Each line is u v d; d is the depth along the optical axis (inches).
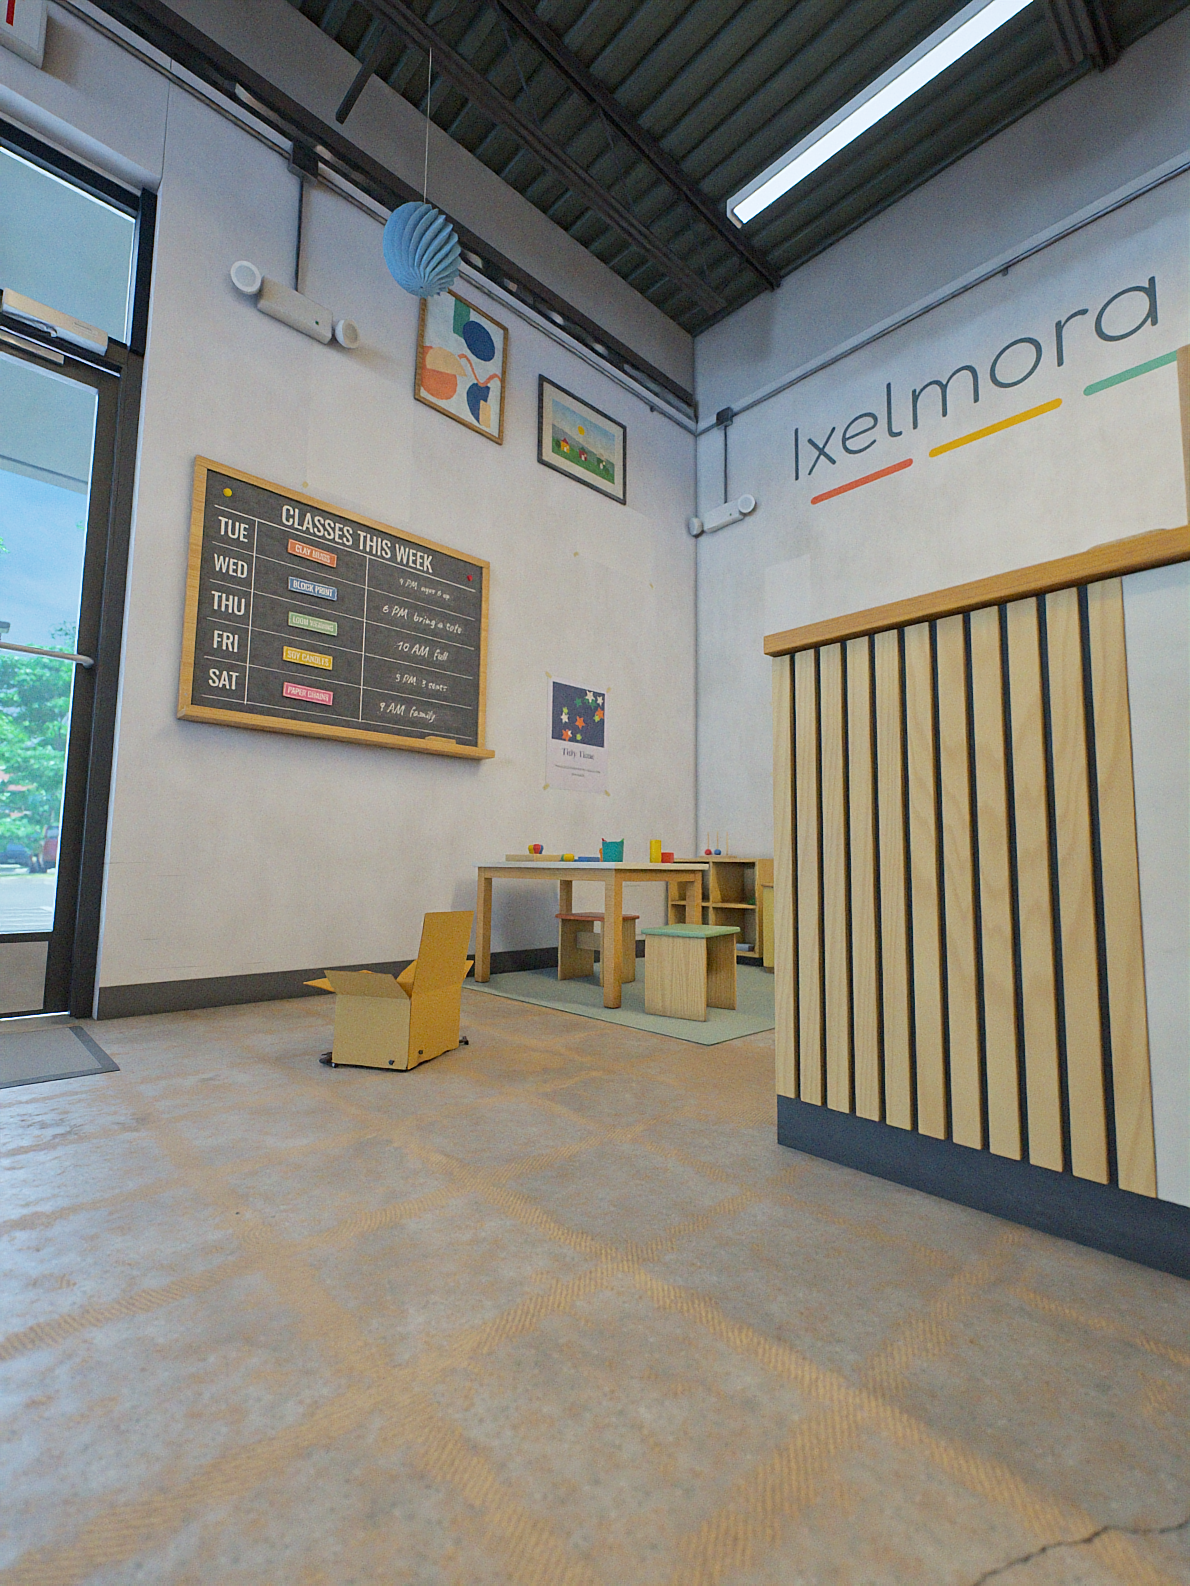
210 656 95.39
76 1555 19.53
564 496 143.11
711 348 178.49
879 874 45.77
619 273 165.01
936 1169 41.94
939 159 137.41
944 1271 33.99
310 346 108.25
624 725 151.30
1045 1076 37.83
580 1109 56.05
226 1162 45.25
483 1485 21.90
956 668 42.72
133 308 94.01
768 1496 21.65
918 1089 42.49
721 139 132.95
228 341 100.02
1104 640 37.37
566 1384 26.23
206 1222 37.68
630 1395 25.72
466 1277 32.96
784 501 155.09
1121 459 110.53
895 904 44.32
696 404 180.75
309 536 105.72
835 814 47.70
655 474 163.36
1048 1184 37.84
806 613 149.03
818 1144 47.41
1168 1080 34.21
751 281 166.76
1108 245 113.98
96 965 87.49
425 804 117.26
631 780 151.80
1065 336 117.50
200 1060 68.47
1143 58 115.45
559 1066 68.06
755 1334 29.19
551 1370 26.95
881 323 141.59
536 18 114.21
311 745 104.77
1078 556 37.87
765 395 159.76
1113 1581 19.19
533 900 131.63
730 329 174.45
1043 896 38.52
